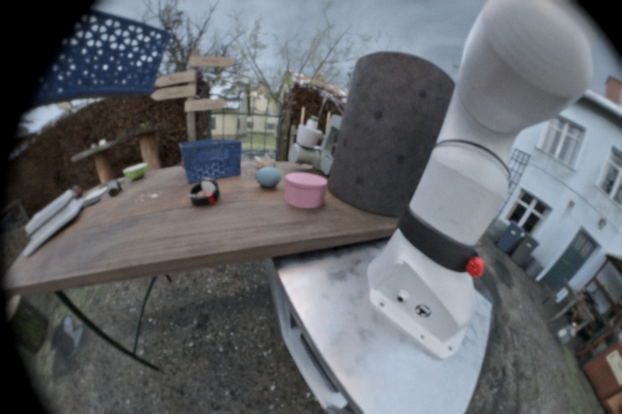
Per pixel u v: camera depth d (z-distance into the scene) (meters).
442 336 0.162
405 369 0.142
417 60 0.165
